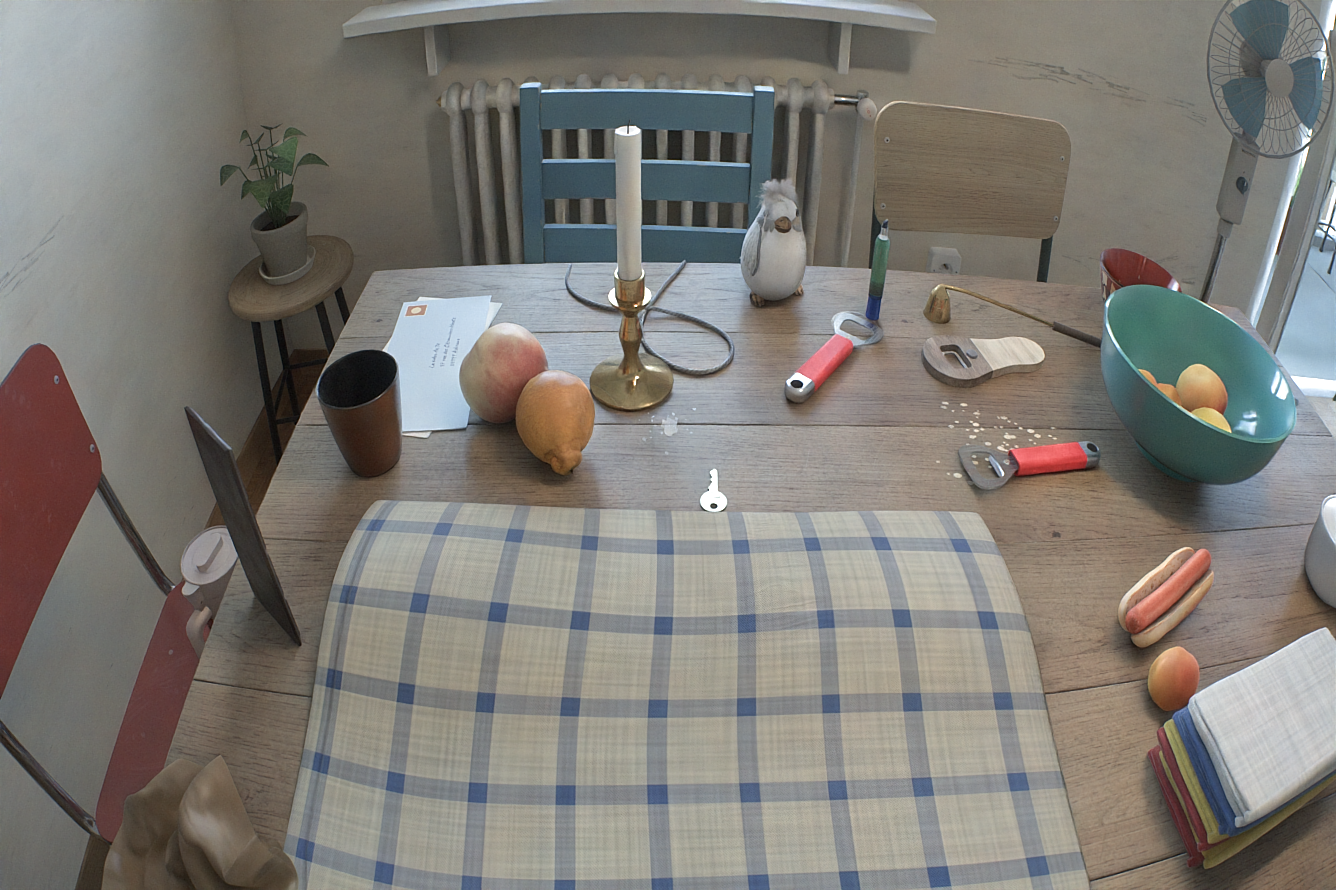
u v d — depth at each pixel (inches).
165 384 54.94
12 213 33.60
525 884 16.83
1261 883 15.51
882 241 32.42
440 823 17.80
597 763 19.25
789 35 63.93
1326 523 21.99
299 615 22.44
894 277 37.51
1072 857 17.02
